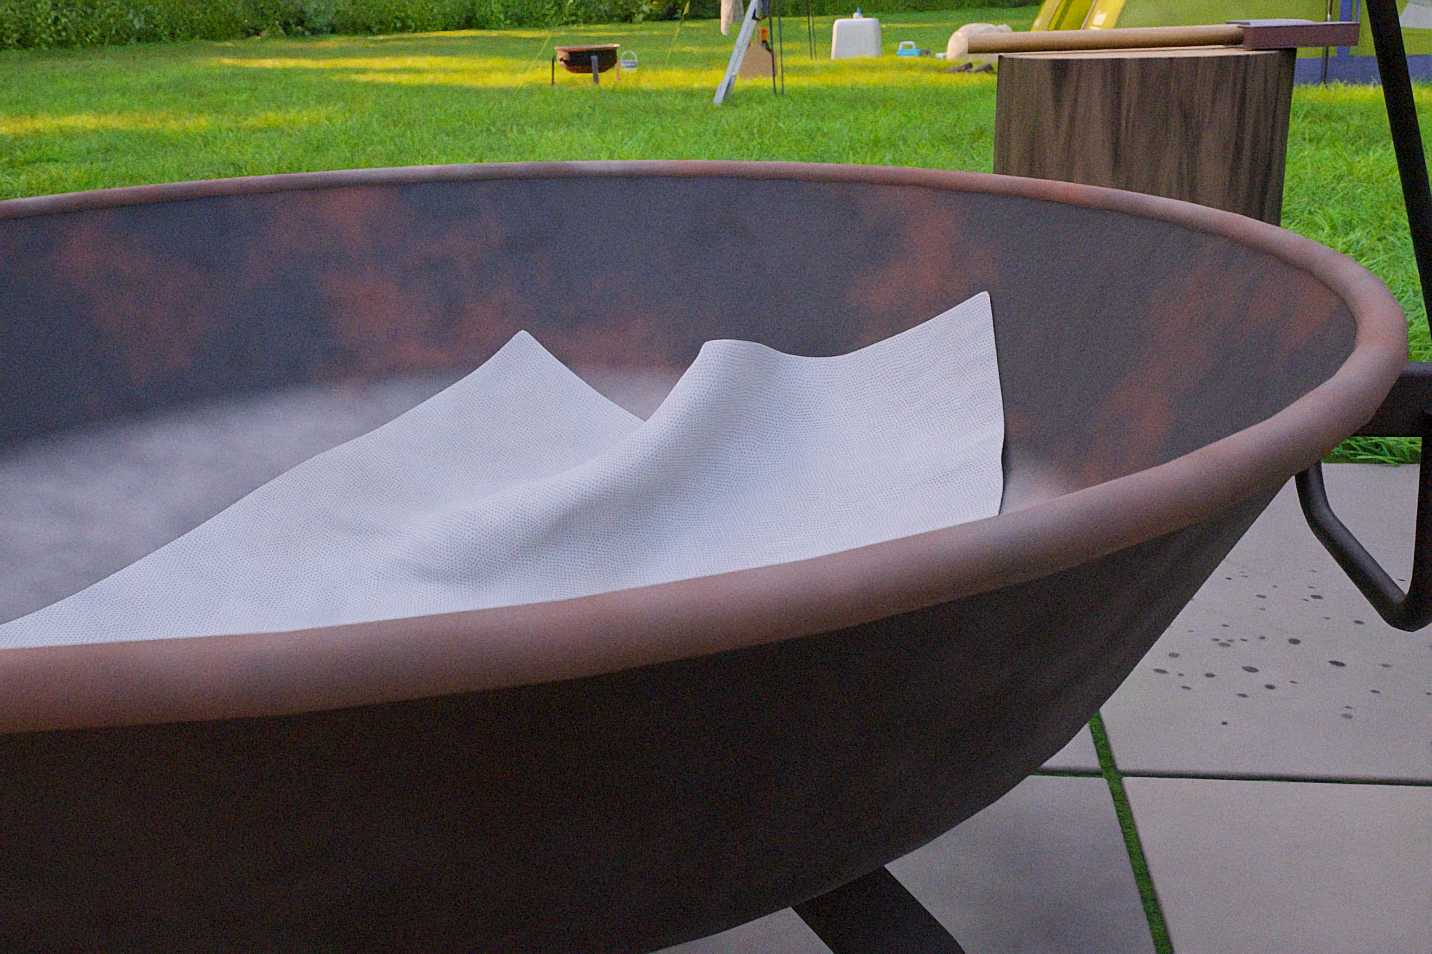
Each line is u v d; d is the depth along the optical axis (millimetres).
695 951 689
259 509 648
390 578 632
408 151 4238
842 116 4996
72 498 618
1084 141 1455
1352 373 300
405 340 730
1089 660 294
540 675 195
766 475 650
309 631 190
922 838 317
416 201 746
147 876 230
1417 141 635
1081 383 559
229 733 200
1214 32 1535
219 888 235
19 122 5695
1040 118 1476
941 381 631
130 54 15393
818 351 685
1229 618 1034
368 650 188
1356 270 409
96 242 678
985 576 218
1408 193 649
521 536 626
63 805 211
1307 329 422
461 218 747
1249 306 476
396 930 254
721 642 202
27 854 223
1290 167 3181
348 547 643
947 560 215
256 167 3656
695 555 624
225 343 698
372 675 188
